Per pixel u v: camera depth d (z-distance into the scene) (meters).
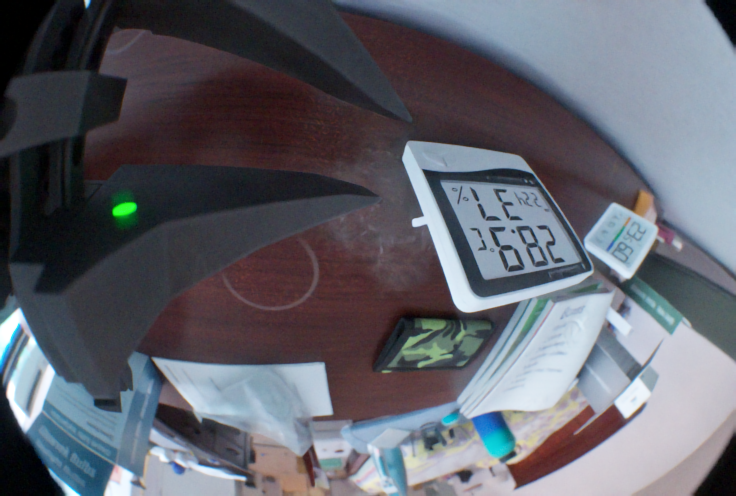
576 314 0.268
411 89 0.139
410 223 0.184
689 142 0.077
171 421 0.570
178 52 0.088
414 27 0.150
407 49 0.125
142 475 0.084
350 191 0.065
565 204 0.219
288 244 0.169
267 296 0.185
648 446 0.653
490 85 0.146
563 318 0.258
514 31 0.108
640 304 0.359
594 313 0.271
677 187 0.191
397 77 0.133
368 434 0.644
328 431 1.417
